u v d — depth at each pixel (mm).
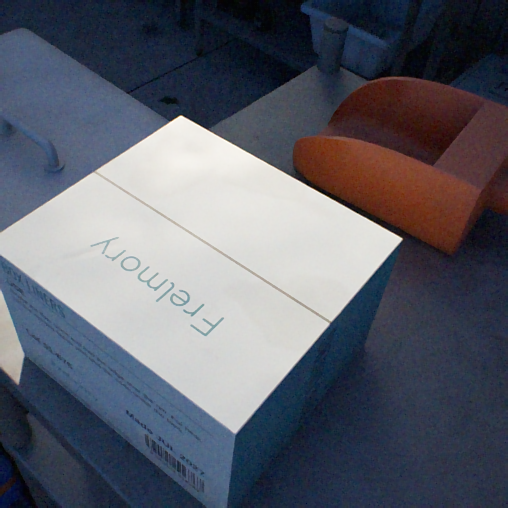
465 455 503
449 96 692
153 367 374
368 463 491
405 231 654
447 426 518
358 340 526
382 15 2759
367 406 525
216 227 455
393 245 458
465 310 602
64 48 2848
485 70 2365
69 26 2978
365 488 478
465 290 619
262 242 449
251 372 377
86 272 418
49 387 513
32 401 504
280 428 443
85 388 475
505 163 637
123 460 477
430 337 578
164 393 379
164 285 416
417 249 652
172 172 491
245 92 2733
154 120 1201
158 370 373
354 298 425
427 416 523
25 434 755
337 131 766
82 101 1229
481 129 632
